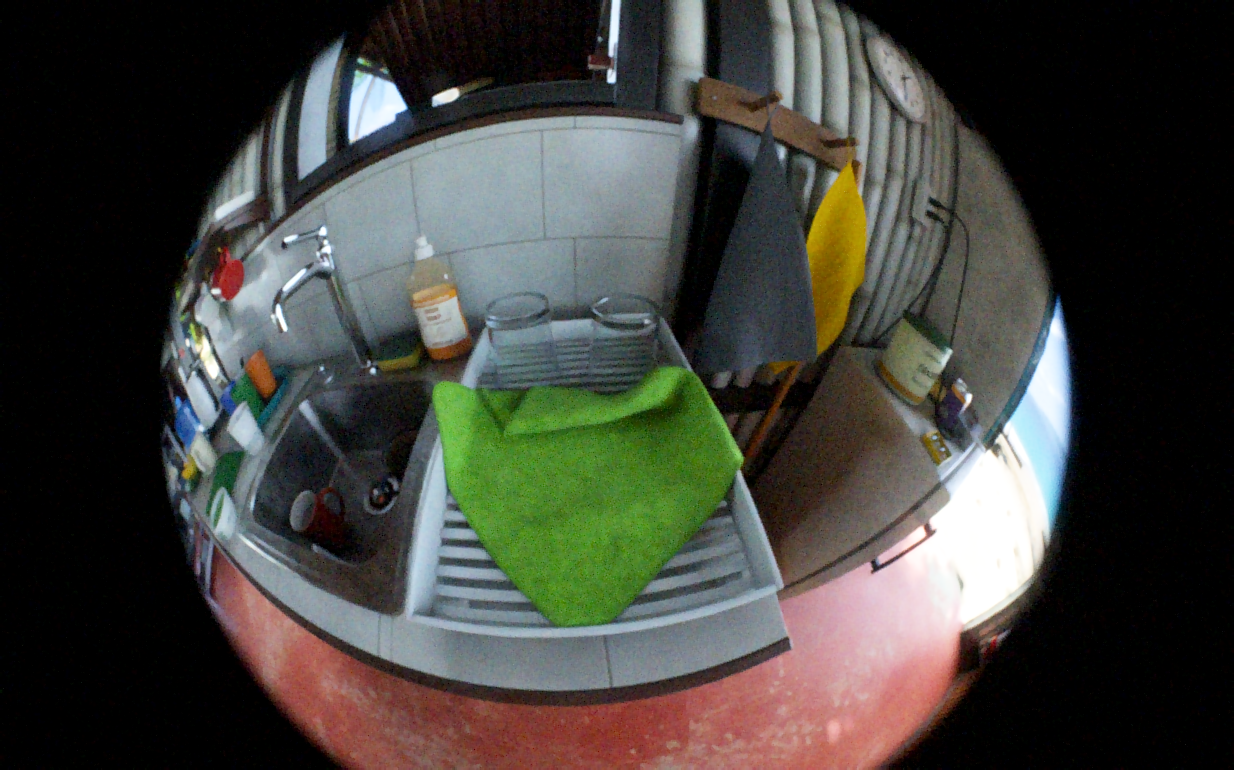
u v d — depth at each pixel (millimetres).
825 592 795
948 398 326
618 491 224
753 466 1011
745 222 300
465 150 249
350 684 328
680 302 506
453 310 349
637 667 145
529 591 167
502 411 288
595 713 536
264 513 167
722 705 532
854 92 153
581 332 395
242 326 236
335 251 232
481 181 289
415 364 376
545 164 291
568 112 237
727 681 603
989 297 222
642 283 441
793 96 213
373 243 298
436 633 144
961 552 632
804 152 278
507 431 258
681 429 272
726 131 275
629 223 369
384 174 229
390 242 309
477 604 170
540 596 165
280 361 358
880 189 300
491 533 196
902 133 169
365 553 295
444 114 190
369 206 254
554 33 246
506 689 122
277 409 287
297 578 121
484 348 357
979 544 571
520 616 154
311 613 103
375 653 110
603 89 211
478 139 242
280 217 162
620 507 207
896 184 281
